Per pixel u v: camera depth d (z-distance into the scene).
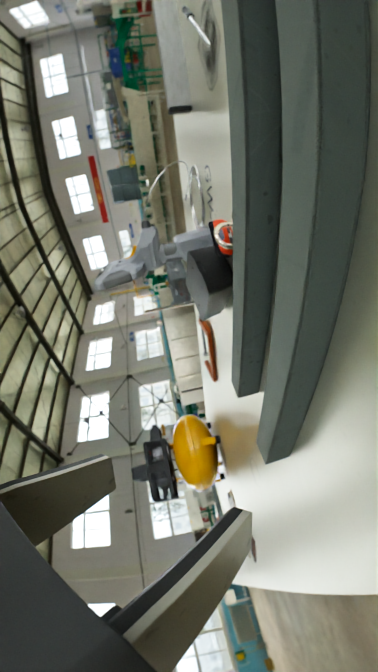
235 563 0.069
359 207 0.144
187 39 0.350
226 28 0.154
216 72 0.289
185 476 1.083
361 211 0.144
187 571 0.052
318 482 0.265
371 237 0.142
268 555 0.555
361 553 0.180
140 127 5.184
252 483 0.618
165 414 15.274
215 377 0.858
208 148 0.425
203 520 9.435
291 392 0.243
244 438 0.624
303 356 0.215
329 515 0.242
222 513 1.854
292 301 0.192
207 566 0.054
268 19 0.133
